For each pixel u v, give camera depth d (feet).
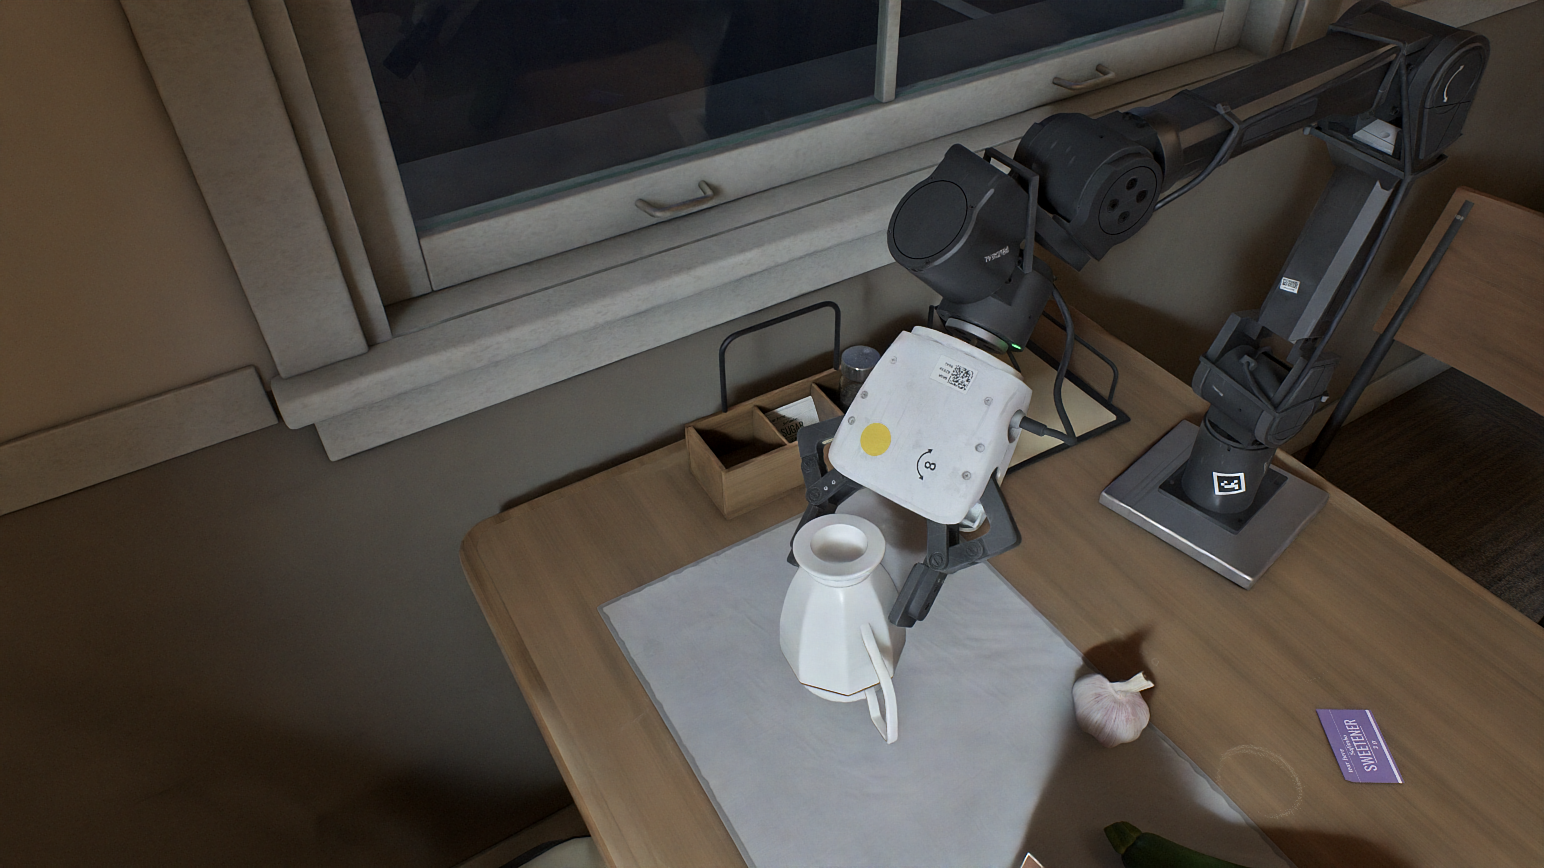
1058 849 2.352
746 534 3.114
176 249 2.456
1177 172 1.994
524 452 3.388
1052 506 3.184
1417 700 2.640
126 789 3.314
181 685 3.194
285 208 2.484
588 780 2.507
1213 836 2.371
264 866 3.874
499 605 2.924
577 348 3.201
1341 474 6.767
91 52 2.147
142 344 2.541
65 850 3.324
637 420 3.576
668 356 3.482
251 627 3.208
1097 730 2.484
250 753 3.509
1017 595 2.914
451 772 4.144
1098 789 2.462
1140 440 3.408
